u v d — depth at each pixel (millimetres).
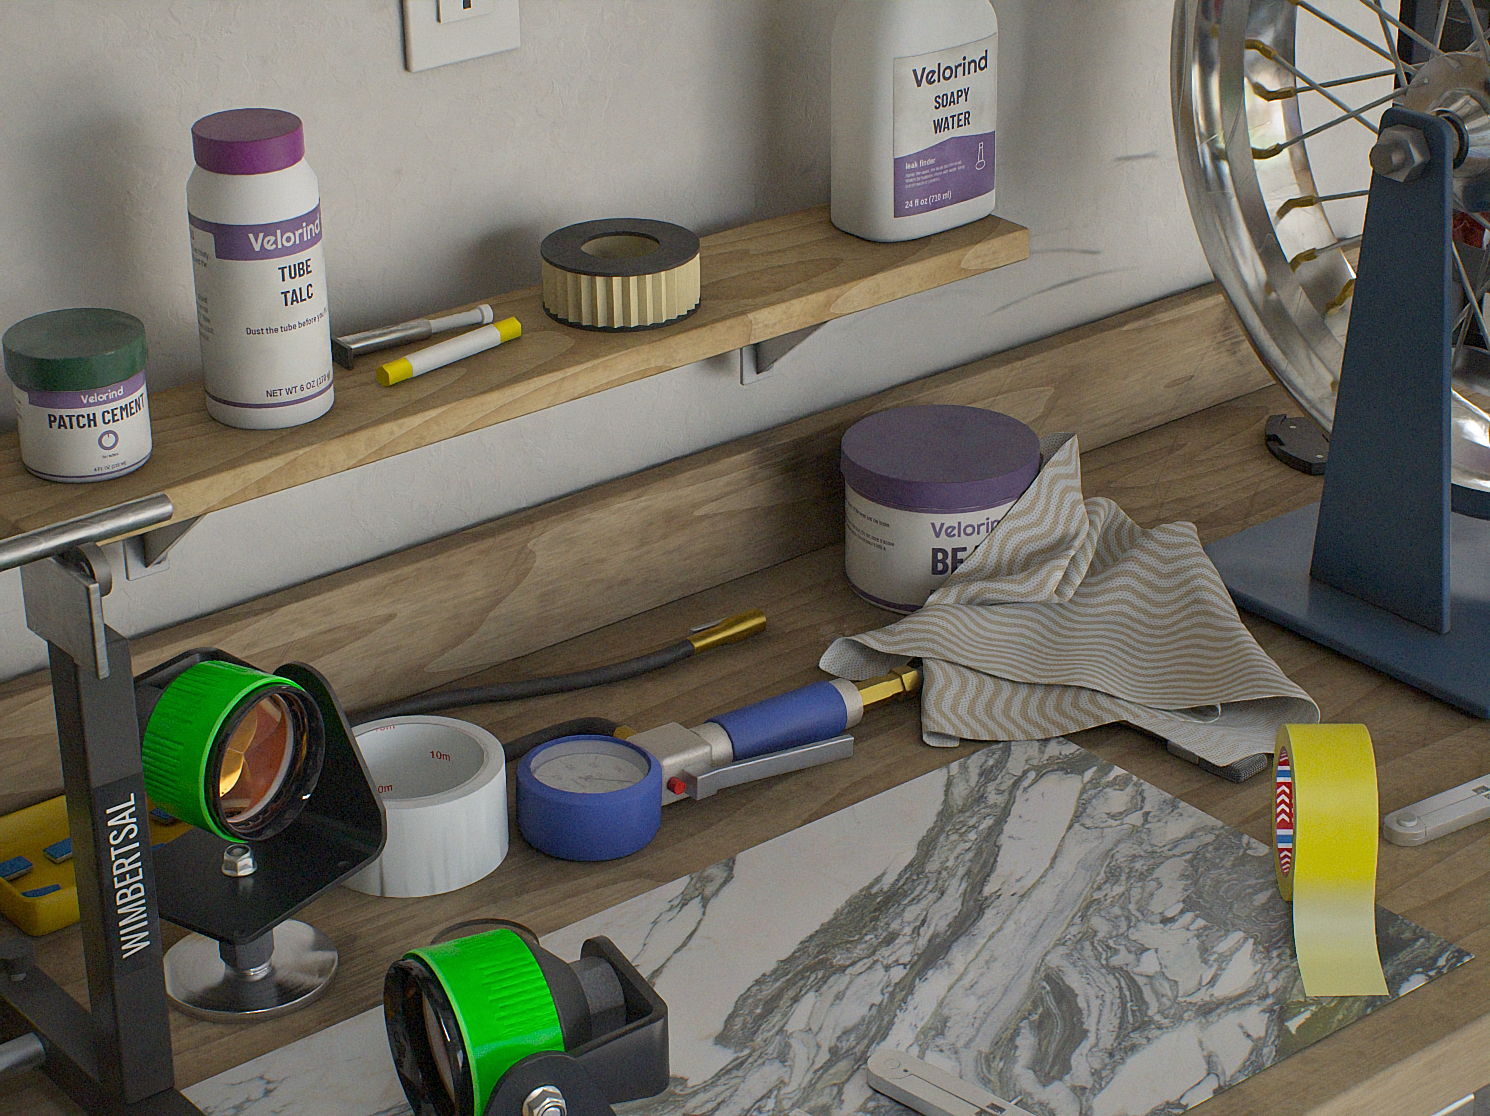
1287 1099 1417
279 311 1525
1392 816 1622
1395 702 1748
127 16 1547
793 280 1725
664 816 1647
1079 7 1955
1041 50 1947
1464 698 1722
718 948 1531
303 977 1505
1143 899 1565
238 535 1689
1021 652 1781
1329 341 1887
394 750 1640
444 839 1570
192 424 1558
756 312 1686
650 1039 1230
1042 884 1579
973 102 1768
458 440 1761
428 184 1692
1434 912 1554
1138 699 1732
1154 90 2022
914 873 1590
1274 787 1588
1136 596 1839
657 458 1858
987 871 1591
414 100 1668
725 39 1787
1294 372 1879
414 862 1571
